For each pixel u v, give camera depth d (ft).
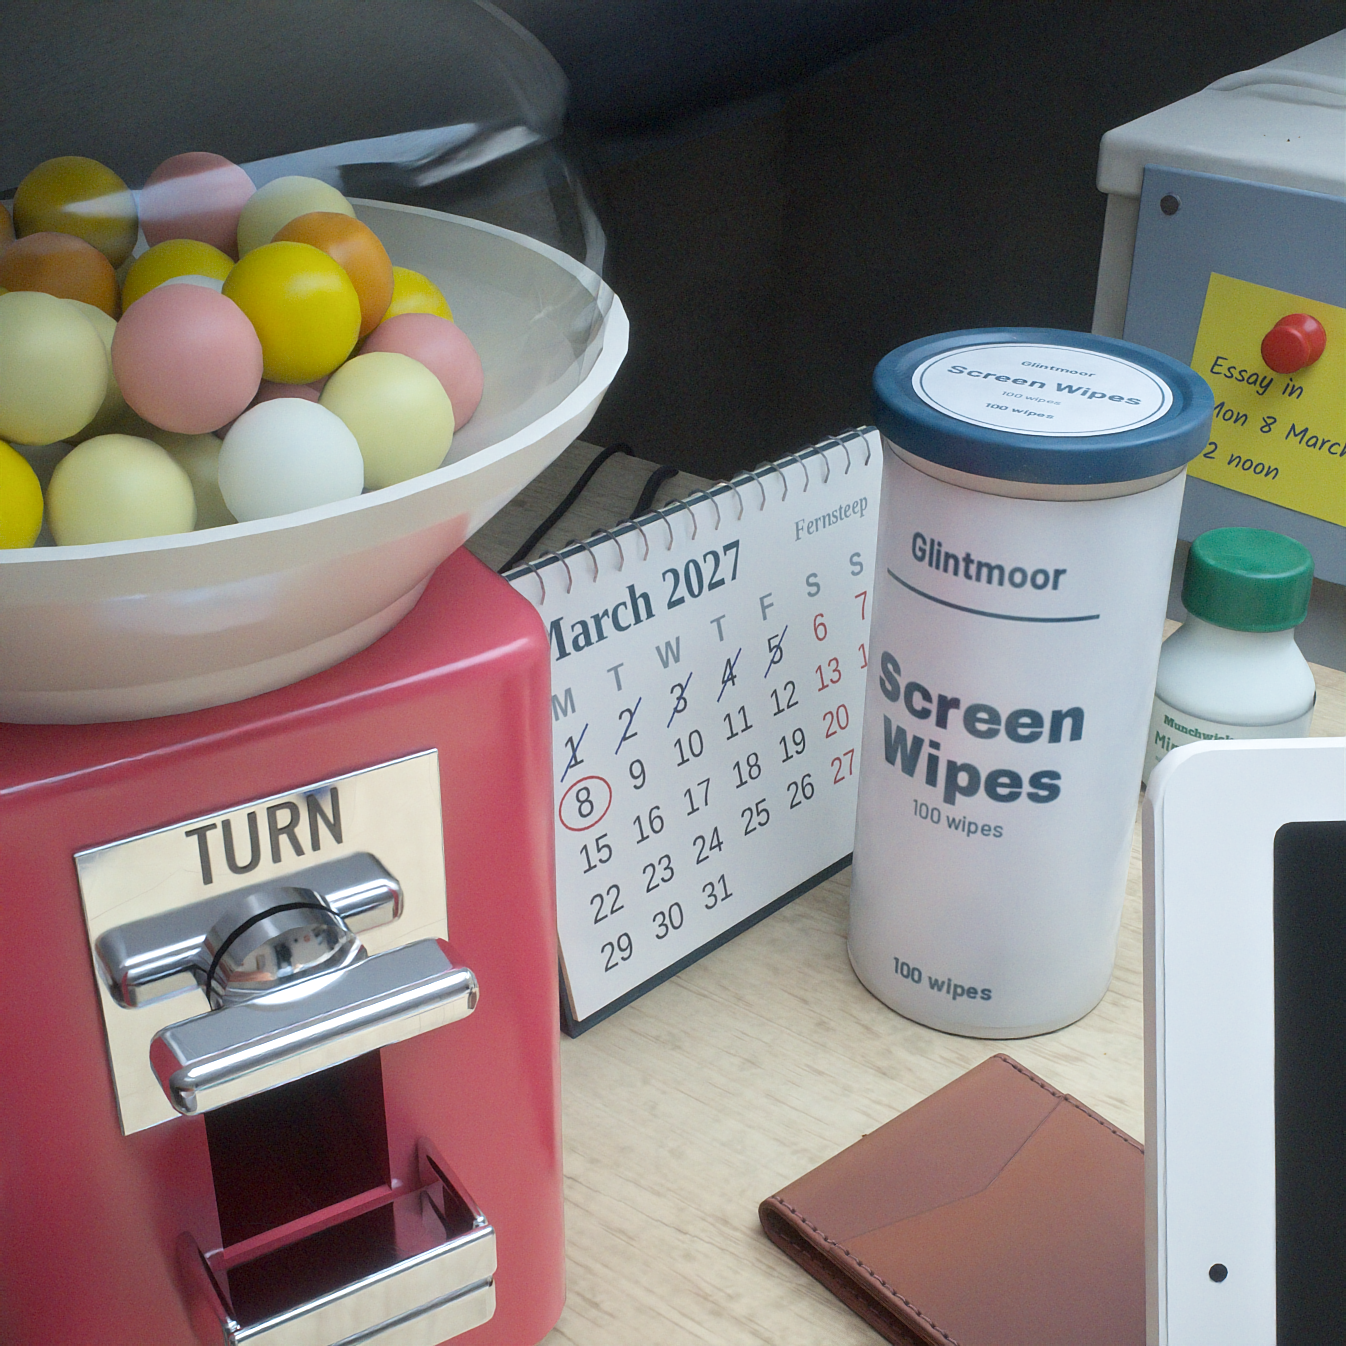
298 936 0.998
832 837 1.795
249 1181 1.145
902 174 5.635
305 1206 1.137
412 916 1.062
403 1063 1.113
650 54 3.784
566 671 1.548
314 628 0.942
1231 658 1.847
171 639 0.878
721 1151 1.492
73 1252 1.044
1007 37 5.271
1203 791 1.005
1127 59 5.092
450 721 1.024
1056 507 1.369
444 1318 1.088
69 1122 1.005
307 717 0.980
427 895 1.061
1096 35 5.117
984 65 5.344
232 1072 0.949
